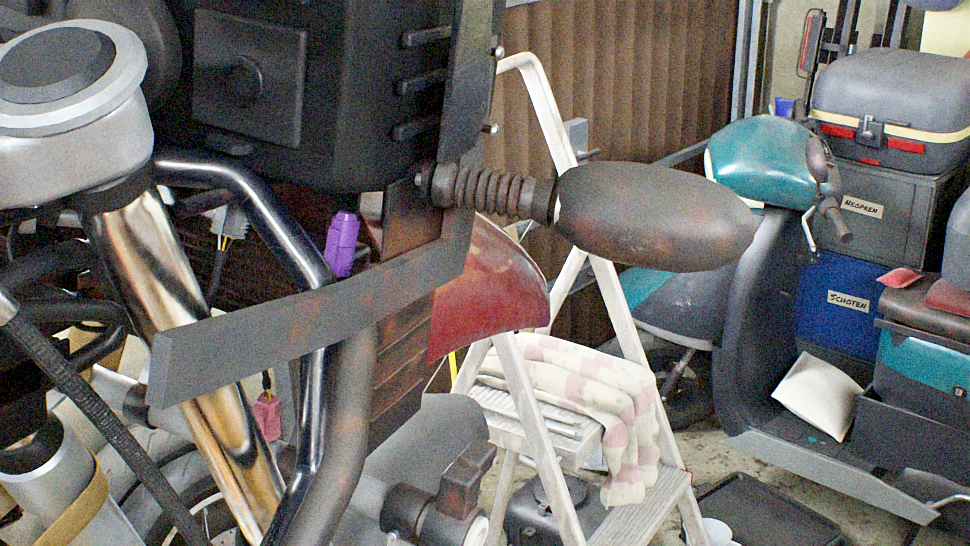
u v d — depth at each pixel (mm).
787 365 2914
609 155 3385
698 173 3897
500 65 1708
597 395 1786
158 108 541
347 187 521
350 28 482
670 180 516
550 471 1658
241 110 516
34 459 678
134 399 742
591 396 1793
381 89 514
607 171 524
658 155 3638
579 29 3097
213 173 525
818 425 2689
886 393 2517
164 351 361
